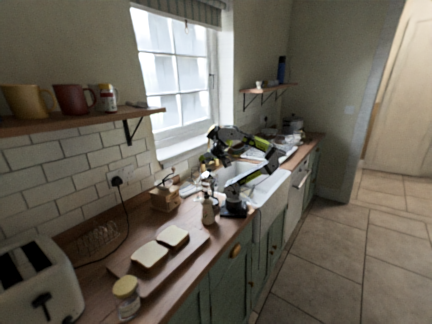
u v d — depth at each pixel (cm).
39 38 83.2
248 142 99.8
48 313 63.8
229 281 113.8
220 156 108.8
